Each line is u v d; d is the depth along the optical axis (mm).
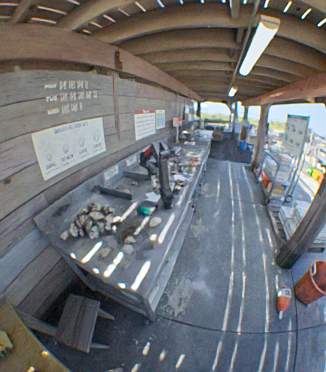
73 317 585
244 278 1246
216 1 427
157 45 1031
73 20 428
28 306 486
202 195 2751
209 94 4656
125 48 1123
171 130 2810
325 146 3175
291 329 567
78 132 896
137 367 513
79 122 881
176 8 538
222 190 2905
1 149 416
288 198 2347
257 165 3631
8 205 487
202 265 1464
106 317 870
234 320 859
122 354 609
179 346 705
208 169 3878
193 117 3768
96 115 1018
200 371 469
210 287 1214
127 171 1429
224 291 1153
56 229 765
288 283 1040
